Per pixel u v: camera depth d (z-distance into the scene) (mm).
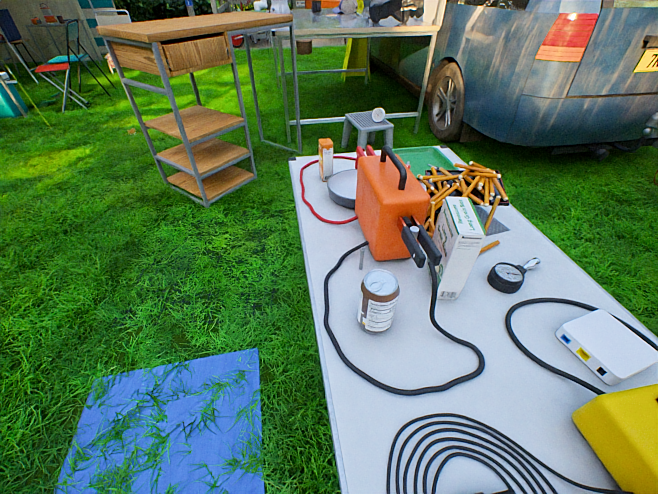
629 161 2488
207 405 1110
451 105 2623
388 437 422
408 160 1039
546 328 550
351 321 563
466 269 536
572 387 471
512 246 715
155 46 1437
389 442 417
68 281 1522
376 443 417
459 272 543
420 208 577
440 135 2791
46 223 1914
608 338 496
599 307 583
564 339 523
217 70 4912
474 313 575
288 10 2999
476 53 2156
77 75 4765
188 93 3993
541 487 376
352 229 767
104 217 1947
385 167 652
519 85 1893
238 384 1166
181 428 1059
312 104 3625
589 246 1736
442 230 569
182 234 1855
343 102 3637
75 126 3113
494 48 1986
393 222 590
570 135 2011
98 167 2464
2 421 1064
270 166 2454
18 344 1301
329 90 3977
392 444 412
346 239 738
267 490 931
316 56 5737
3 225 1903
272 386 1164
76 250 1699
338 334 543
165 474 962
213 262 1671
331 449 999
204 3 6370
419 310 581
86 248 1738
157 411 1094
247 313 1422
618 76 1780
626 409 367
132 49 1584
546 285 625
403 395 459
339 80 4443
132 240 1786
